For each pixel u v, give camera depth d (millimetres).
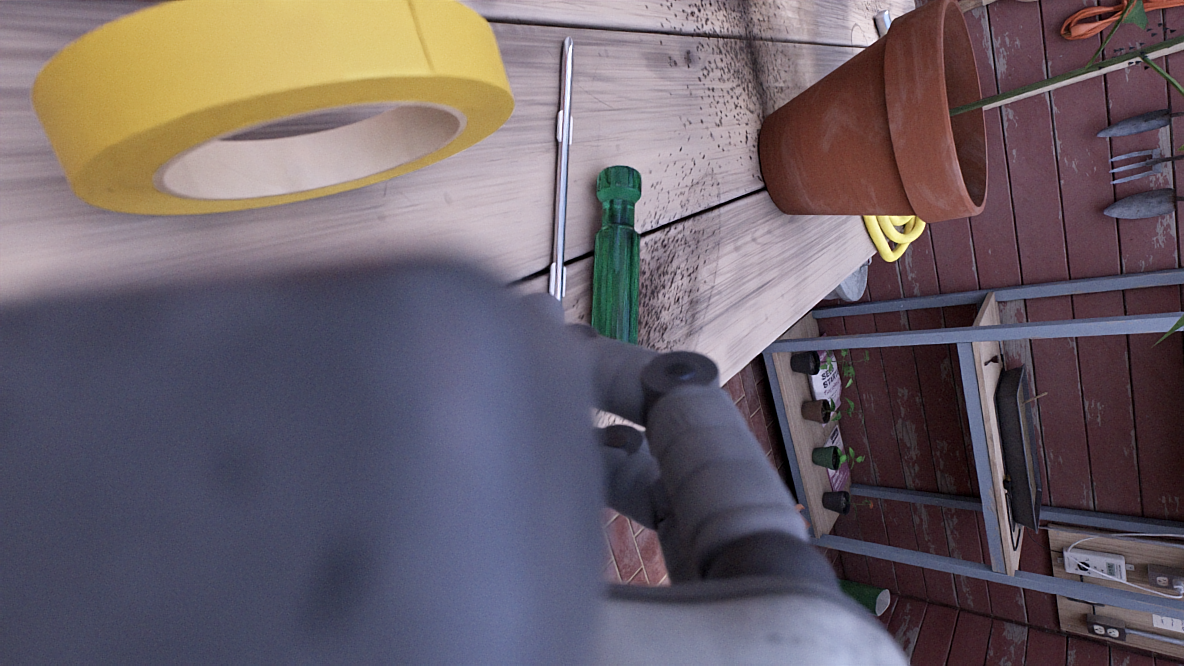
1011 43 1696
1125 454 1879
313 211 197
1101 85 1602
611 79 323
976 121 438
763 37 479
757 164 452
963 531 2343
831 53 597
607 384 126
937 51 333
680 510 93
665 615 65
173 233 167
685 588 72
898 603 2617
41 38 149
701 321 375
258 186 169
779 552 76
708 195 393
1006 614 2350
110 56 93
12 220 143
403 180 223
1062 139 1699
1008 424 1769
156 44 92
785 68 505
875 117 367
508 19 272
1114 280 1704
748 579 70
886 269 2169
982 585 2373
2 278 141
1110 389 1842
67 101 99
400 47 107
